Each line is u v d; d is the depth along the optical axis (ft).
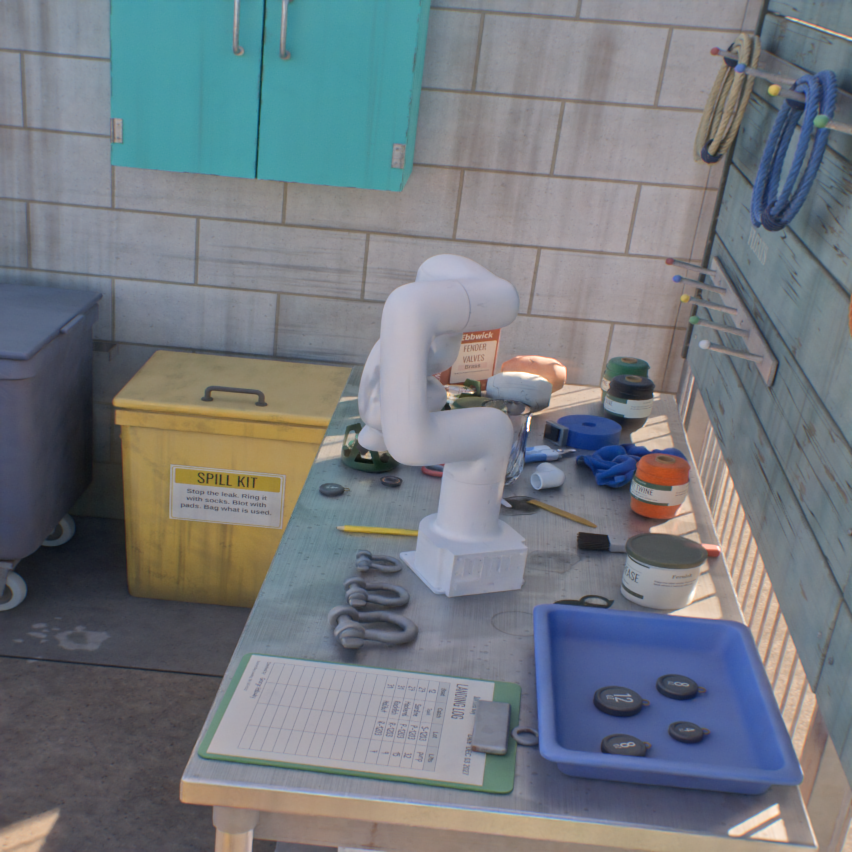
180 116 9.866
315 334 11.649
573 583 6.280
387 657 5.518
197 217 11.252
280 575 6.130
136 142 9.977
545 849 5.104
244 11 9.505
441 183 10.974
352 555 6.379
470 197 11.009
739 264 7.698
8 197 11.294
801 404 5.843
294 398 10.620
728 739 5.127
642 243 11.081
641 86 10.523
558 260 11.196
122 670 10.175
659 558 6.026
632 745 4.974
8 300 10.761
